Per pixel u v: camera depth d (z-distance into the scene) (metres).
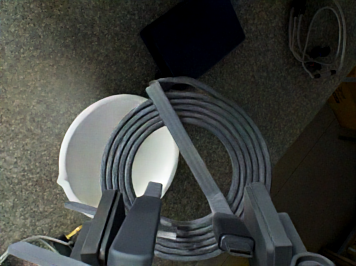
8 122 0.309
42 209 0.335
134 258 0.090
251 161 0.197
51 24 0.317
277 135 0.485
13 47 0.303
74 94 0.336
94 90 0.345
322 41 0.506
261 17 0.442
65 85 0.330
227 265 1.764
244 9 0.426
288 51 0.474
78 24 0.329
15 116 0.312
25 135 0.318
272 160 0.487
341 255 2.057
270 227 0.110
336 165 2.116
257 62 0.448
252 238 0.122
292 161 1.908
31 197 0.328
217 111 0.197
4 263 0.324
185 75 0.367
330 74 0.491
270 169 0.197
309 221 2.056
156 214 0.129
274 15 0.452
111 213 0.126
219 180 0.442
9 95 0.307
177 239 0.199
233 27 0.390
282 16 0.460
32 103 0.317
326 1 0.499
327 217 2.141
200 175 0.191
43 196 0.334
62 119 0.333
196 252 0.199
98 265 0.107
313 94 0.512
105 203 0.131
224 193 0.450
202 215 0.436
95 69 0.343
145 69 0.370
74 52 0.330
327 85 0.525
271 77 0.464
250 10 0.431
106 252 0.110
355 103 1.850
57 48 0.322
